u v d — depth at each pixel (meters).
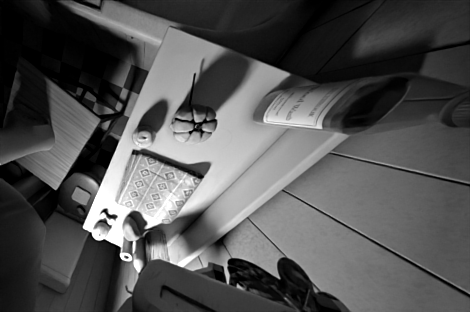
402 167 0.163
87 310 0.815
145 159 0.364
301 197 0.234
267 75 0.255
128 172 0.395
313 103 0.184
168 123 0.327
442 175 0.142
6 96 1.290
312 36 0.343
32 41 1.051
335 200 0.199
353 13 0.281
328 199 0.206
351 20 0.279
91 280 0.949
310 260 0.197
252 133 0.295
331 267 0.179
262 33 0.394
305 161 0.231
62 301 0.808
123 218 0.481
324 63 0.292
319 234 0.199
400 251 0.145
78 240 0.987
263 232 0.263
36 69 0.445
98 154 1.304
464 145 0.138
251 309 0.090
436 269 0.127
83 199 0.941
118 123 1.144
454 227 0.128
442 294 0.121
